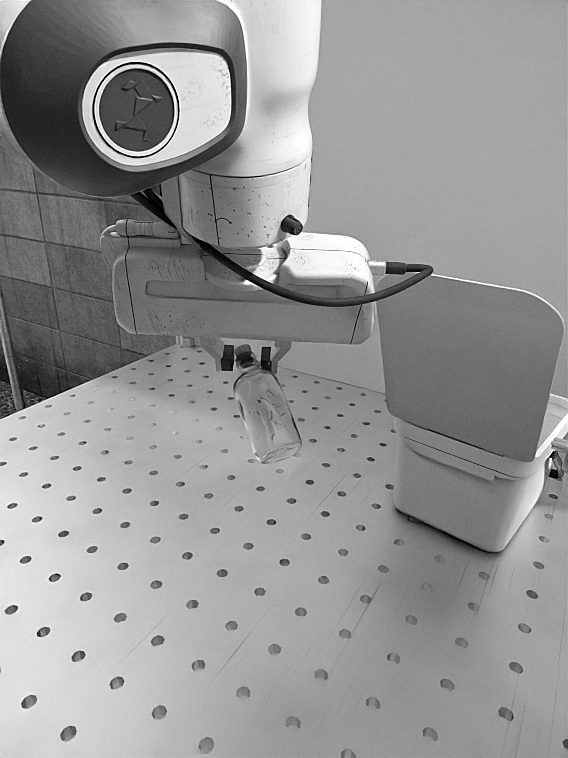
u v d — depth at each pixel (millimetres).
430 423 607
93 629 522
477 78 769
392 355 580
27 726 435
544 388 485
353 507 707
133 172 235
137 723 439
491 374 511
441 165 834
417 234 891
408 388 594
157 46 209
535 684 480
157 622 531
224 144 260
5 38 198
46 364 2594
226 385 1047
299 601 560
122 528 658
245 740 429
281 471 787
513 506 595
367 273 373
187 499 714
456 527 643
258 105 270
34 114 209
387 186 889
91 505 697
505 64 745
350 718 448
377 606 557
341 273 362
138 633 519
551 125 742
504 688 476
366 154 888
